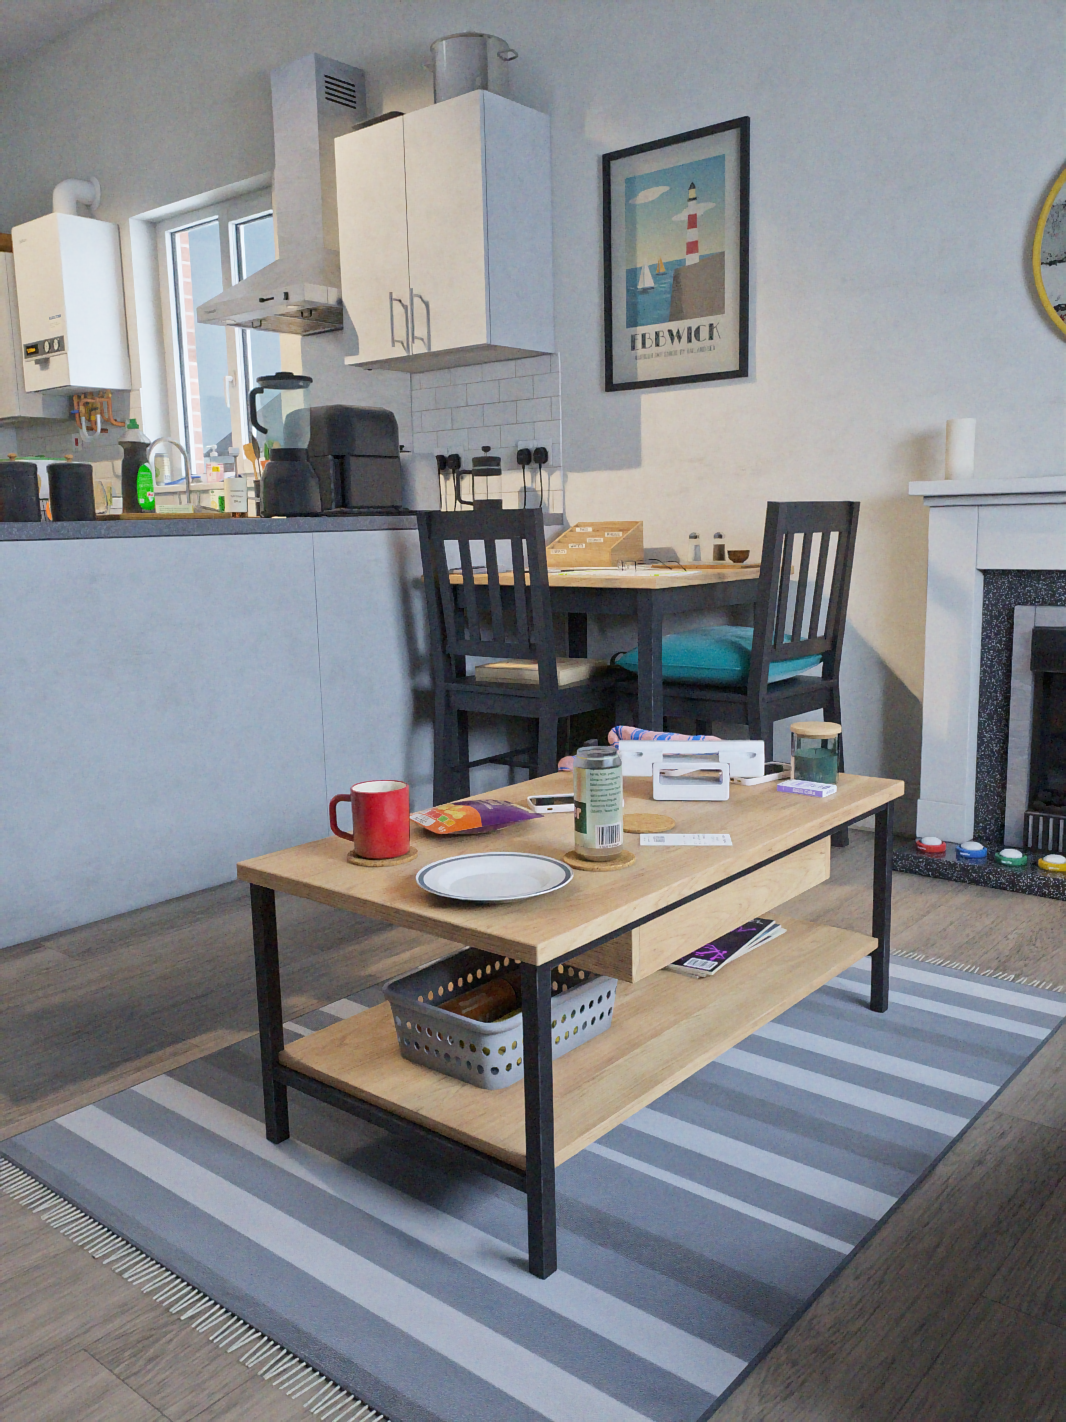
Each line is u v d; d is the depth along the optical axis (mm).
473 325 3596
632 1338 1285
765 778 2059
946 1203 1532
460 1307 1342
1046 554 2781
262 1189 1591
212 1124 1767
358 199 3832
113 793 2724
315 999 2240
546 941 1312
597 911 1406
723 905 1665
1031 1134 1696
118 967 2428
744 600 3254
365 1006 2187
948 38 2915
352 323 3932
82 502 2642
